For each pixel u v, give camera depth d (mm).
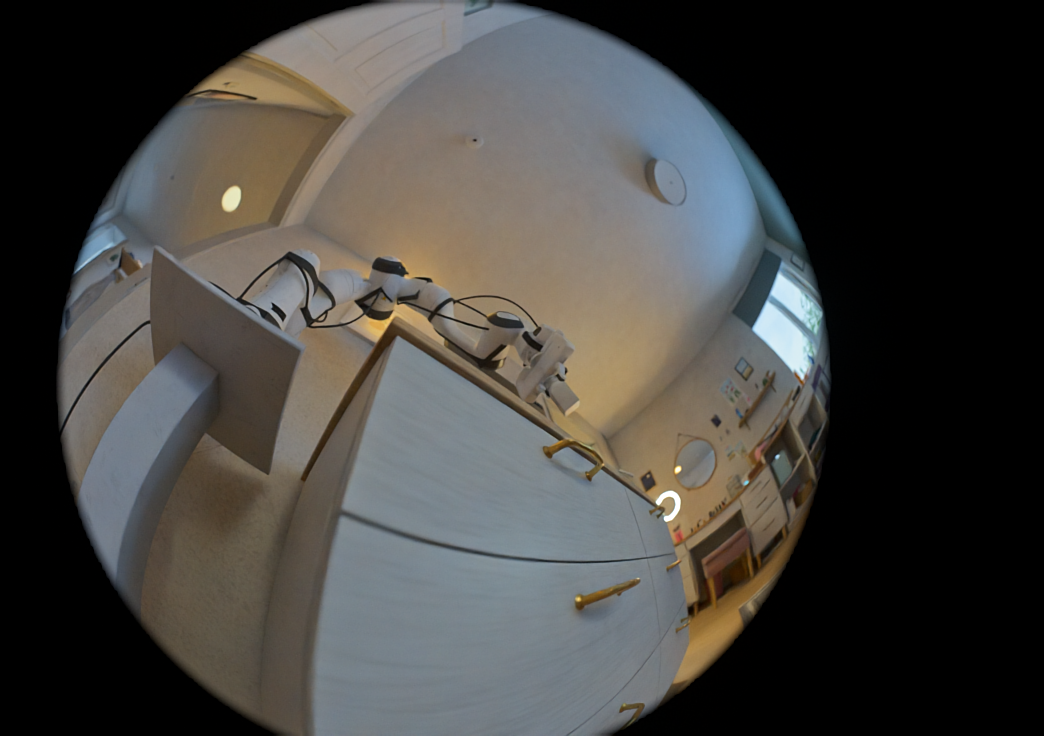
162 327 220
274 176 1195
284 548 339
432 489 181
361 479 151
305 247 1260
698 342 1899
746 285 1223
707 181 779
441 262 1716
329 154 1038
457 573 140
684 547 992
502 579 153
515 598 145
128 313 288
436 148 1201
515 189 1364
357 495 141
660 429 2157
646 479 2027
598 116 827
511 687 75
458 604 122
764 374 969
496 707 57
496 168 1279
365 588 102
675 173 851
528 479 266
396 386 235
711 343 1797
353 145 1147
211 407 281
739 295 1353
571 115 892
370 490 150
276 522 411
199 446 374
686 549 1054
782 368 693
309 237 1383
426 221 1537
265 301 410
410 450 194
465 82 813
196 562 216
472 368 343
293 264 463
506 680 80
